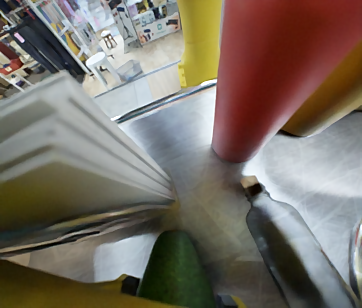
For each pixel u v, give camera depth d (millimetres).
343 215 96
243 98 62
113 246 124
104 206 64
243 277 94
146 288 67
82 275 117
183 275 69
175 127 177
